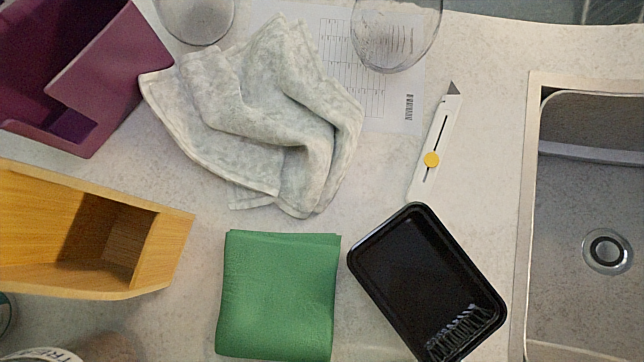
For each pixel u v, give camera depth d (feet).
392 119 1.543
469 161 1.533
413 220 1.470
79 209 1.198
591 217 2.152
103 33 1.139
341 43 1.576
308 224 1.474
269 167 1.421
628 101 1.636
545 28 1.622
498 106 1.569
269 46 1.421
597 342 2.063
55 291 0.927
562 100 1.668
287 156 1.471
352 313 1.437
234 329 1.345
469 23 1.612
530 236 1.499
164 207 1.148
